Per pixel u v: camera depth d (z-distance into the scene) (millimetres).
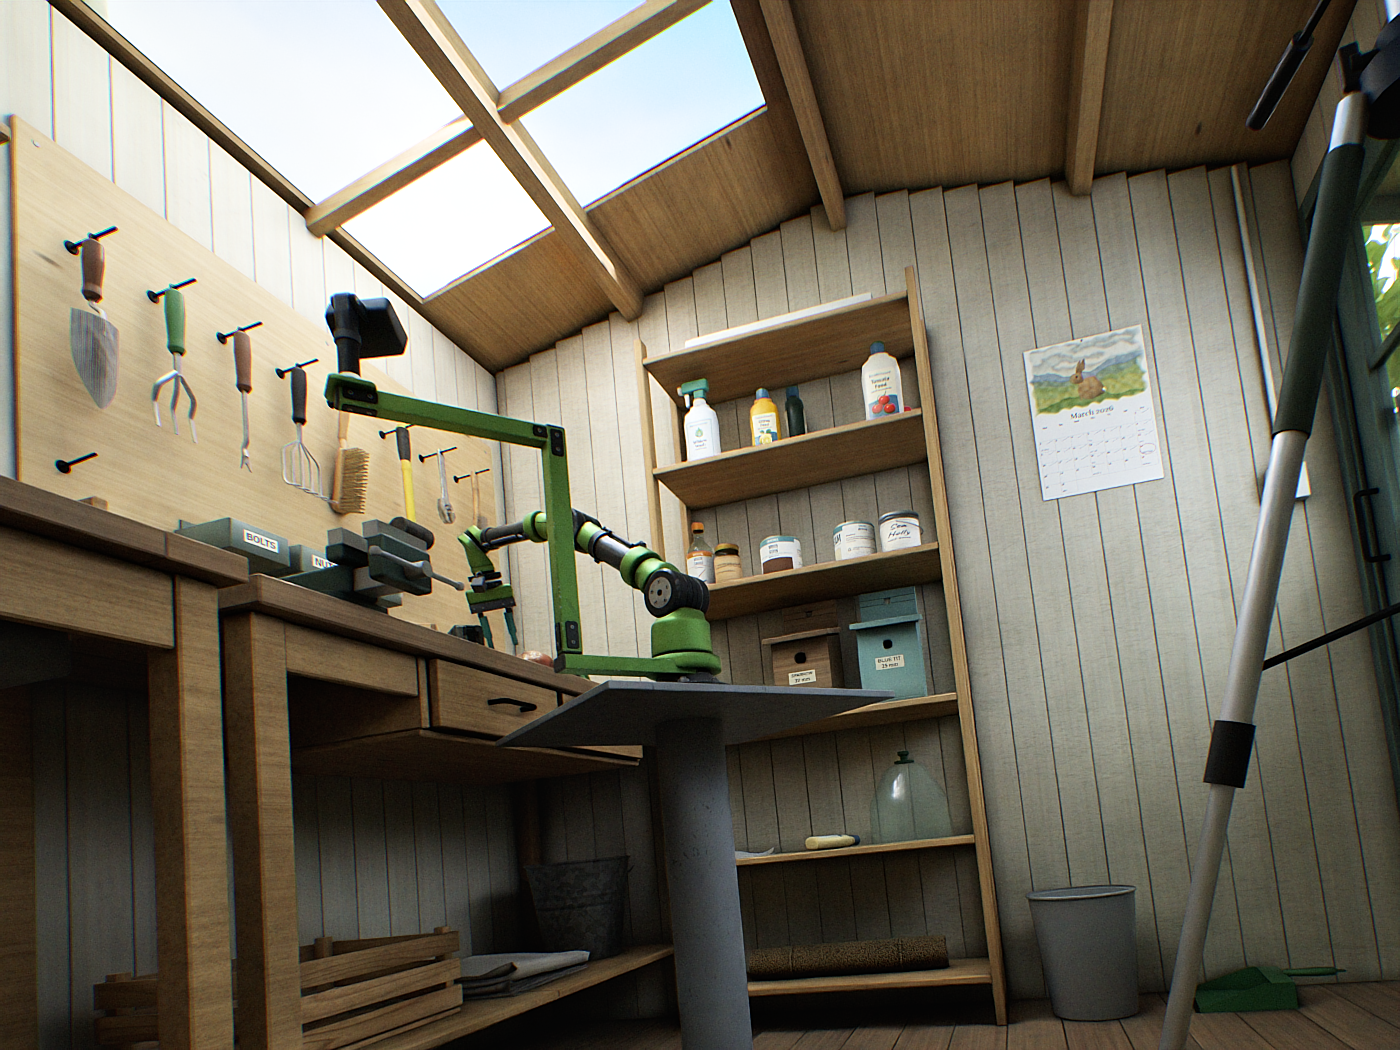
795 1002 2244
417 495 2167
